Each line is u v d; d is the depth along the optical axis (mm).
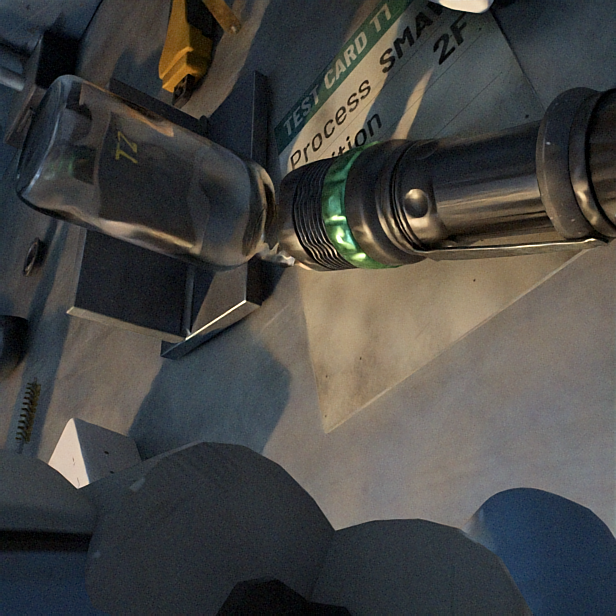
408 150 176
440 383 189
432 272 202
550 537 94
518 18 205
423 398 193
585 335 158
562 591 88
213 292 291
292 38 322
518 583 90
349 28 283
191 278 309
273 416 248
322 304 241
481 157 157
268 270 280
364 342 218
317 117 281
